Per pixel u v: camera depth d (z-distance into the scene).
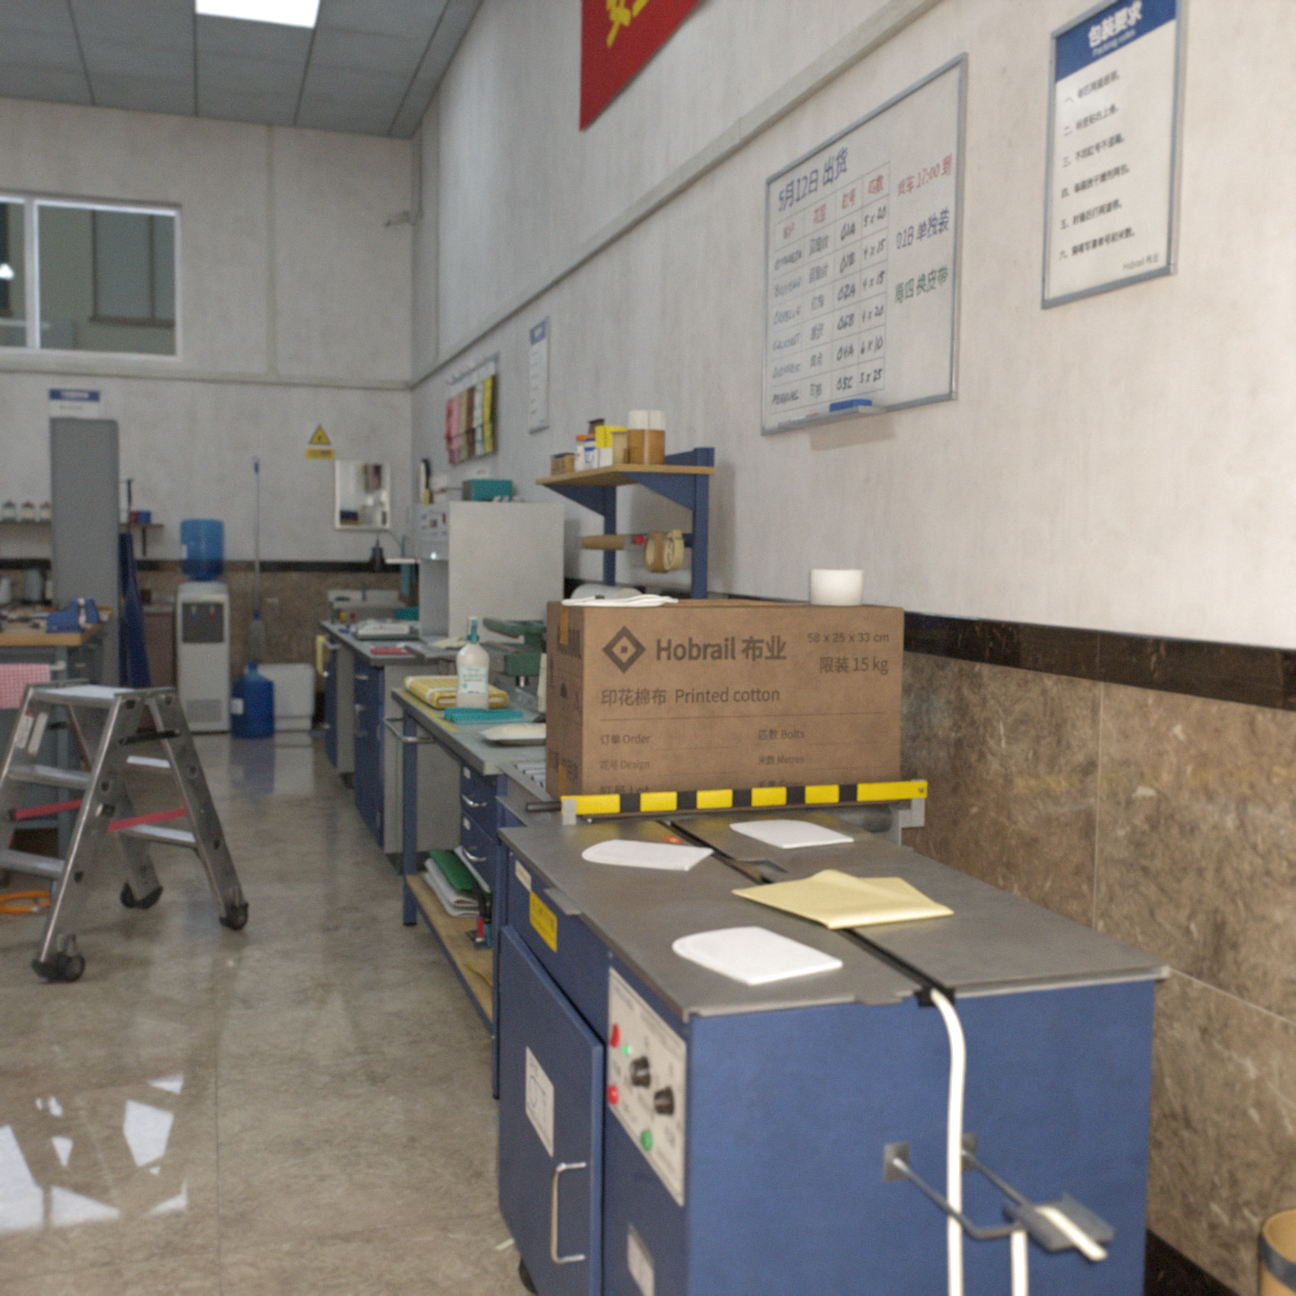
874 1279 1.454
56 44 7.481
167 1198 2.520
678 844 2.106
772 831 2.180
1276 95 1.792
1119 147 2.087
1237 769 1.841
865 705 2.434
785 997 1.394
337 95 8.264
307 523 9.104
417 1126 2.846
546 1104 1.905
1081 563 2.197
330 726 6.821
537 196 5.728
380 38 7.324
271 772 7.196
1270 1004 1.787
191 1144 2.746
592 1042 1.687
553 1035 1.865
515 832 2.177
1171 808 1.967
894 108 2.762
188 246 8.758
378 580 9.254
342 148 9.004
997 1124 1.488
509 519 5.007
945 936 1.623
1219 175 1.893
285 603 9.078
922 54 2.668
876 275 2.842
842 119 3.002
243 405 8.928
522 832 2.177
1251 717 1.815
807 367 3.169
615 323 4.662
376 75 7.901
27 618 5.684
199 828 4.158
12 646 4.966
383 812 4.945
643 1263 1.534
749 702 2.365
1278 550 1.794
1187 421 1.958
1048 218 2.255
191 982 3.754
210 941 4.141
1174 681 1.944
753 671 2.364
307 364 9.033
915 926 1.664
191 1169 2.637
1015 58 2.364
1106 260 2.119
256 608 8.896
